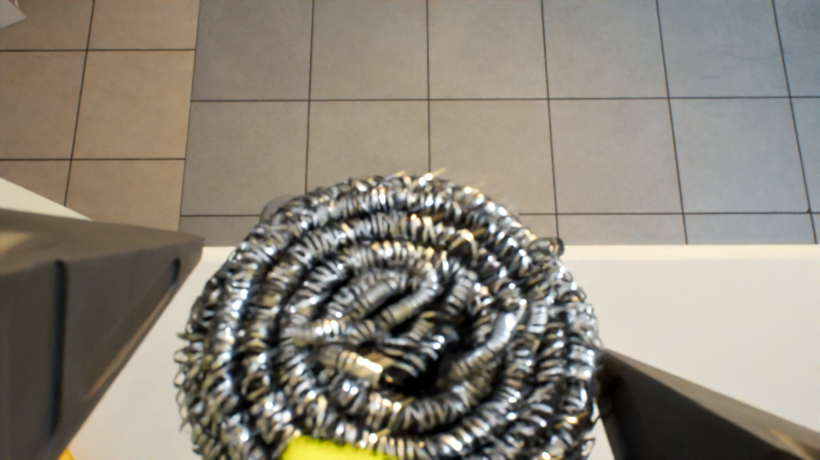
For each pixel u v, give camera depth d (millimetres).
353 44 1383
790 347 372
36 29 1401
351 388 89
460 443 86
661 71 1358
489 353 90
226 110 1344
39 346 56
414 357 93
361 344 101
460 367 91
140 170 1310
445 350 101
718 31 1381
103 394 75
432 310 105
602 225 1269
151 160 1316
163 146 1324
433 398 91
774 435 72
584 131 1323
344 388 88
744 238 1259
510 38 1383
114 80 1366
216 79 1364
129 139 1329
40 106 1351
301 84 1358
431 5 1406
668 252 389
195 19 1403
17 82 1367
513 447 88
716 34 1380
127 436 363
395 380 91
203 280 386
